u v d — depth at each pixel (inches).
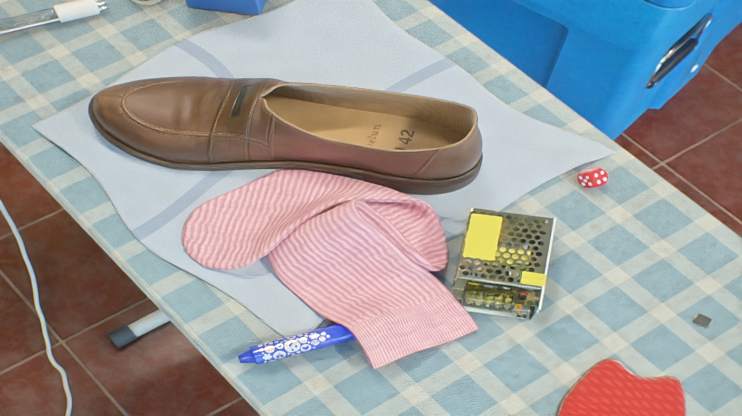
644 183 30.96
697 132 72.93
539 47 55.79
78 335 63.71
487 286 28.52
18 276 65.82
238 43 33.50
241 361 27.05
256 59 33.20
